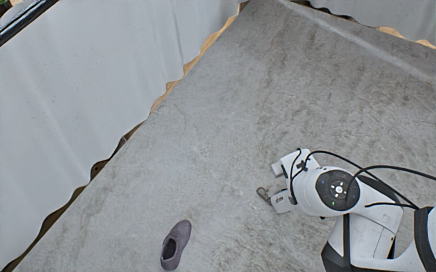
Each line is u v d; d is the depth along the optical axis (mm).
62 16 911
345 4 1547
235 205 1148
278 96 1369
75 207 1188
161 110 1377
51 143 1051
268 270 1034
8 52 828
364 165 1187
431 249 565
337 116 1299
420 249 578
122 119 1279
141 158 1269
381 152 1208
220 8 1523
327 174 736
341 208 713
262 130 1292
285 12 1622
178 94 1413
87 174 1223
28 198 1082
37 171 1044
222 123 1322
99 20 1013
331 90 1364
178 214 1146
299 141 1256
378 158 1197
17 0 2341
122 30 1090
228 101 1375
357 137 1246
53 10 882
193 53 1493
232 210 1139
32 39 880
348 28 1536
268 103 1355
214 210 1144
